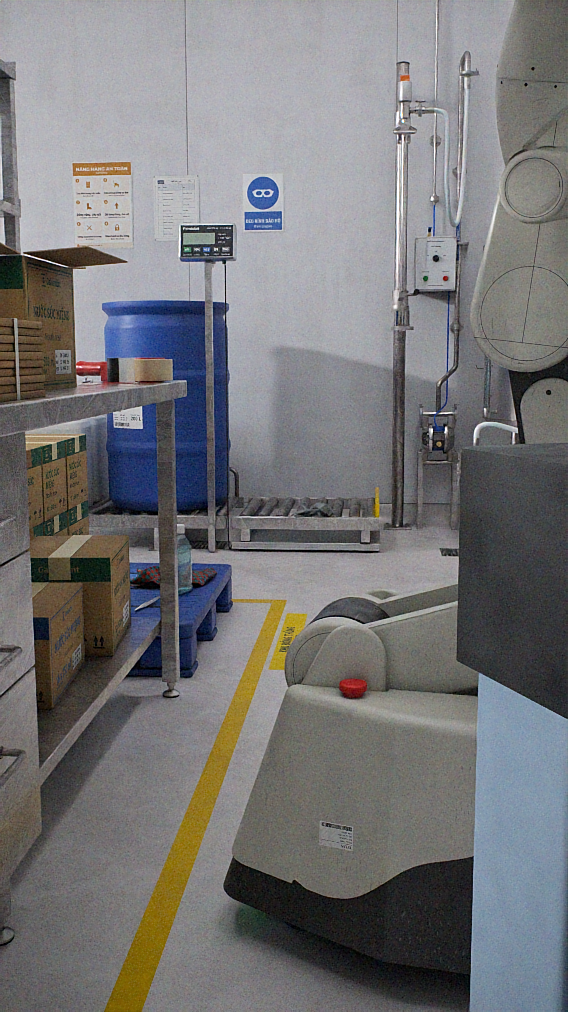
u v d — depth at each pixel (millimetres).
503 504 258
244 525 4450
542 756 252
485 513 266
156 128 5041
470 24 4843
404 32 4874
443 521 5186
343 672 1469
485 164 4931
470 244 4992
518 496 251
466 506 275
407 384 5119
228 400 4732
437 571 4050
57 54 5030
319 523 4420
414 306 5059
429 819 1330
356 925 1368
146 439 4472
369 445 5181
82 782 2053
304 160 5002
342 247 5048
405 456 5173
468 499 273
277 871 1447
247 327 5146
